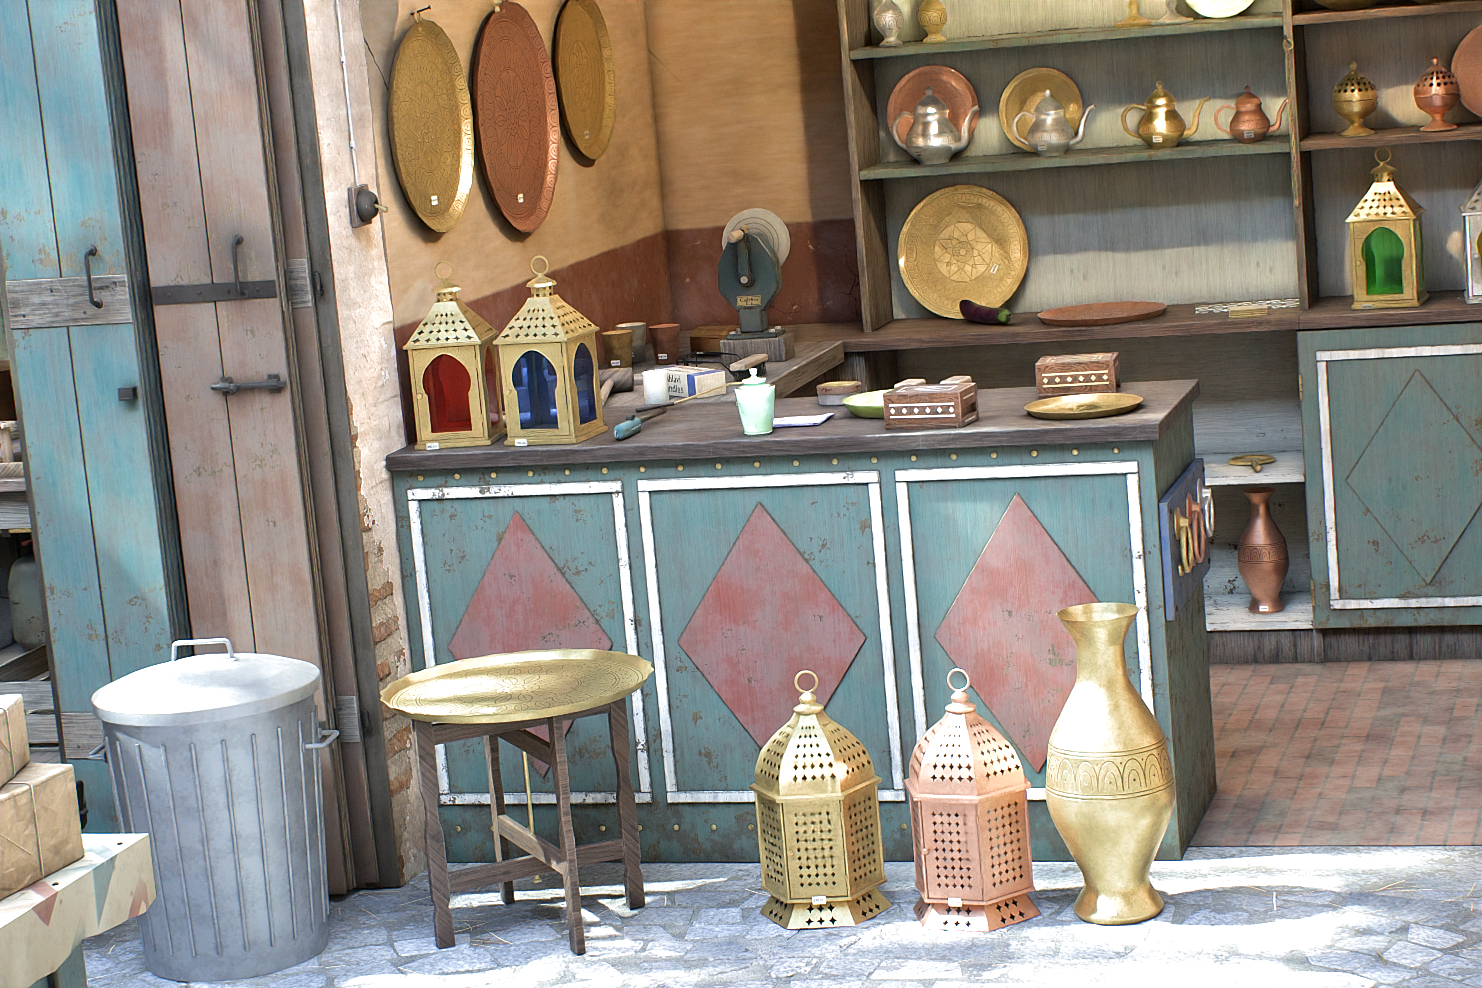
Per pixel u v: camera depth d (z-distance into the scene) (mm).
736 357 7161
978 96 7568
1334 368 7126
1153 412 5824
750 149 7756
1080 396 6010
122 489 6019
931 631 5915
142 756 5596
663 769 6116
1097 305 7550
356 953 5756
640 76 7709
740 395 5944
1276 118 7262
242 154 5847
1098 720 5469
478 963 5634
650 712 6102
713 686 6051
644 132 7724
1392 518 7149
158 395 6036
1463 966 5169
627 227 7576
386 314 6174
